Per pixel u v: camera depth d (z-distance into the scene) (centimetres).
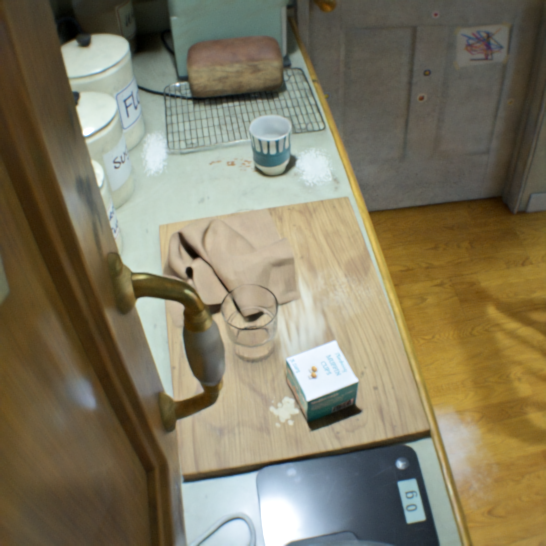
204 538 78.4
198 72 132.8
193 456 84.8
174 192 122.5
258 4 134.7
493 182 242.4
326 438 85.7
